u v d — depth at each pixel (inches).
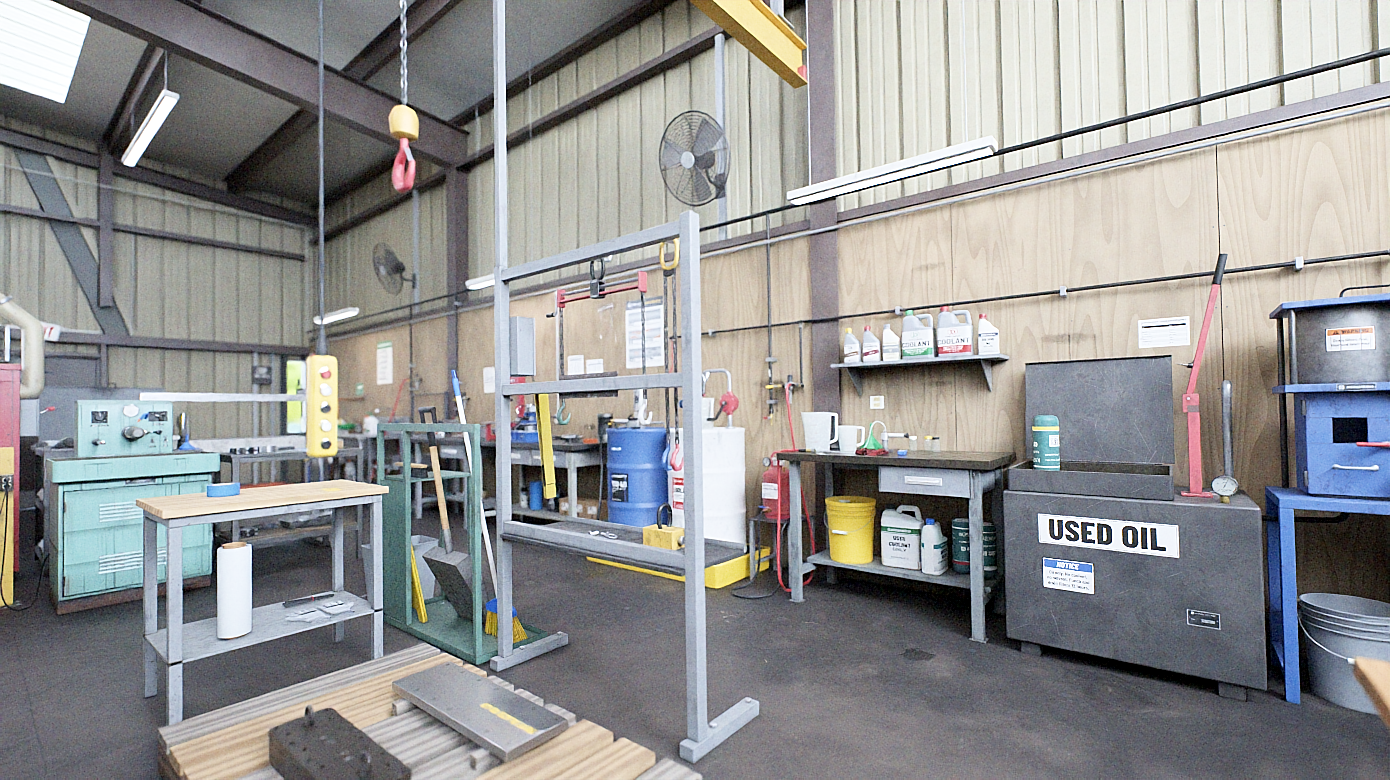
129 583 147.11
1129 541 98.50
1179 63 121.03
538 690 97.44
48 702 96.01
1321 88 108.34
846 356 151.88
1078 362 122.83
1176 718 85.65
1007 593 109.97
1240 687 90.47
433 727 76.25
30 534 237.86
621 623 127.56
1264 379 107.21
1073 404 122.56
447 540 123.65
